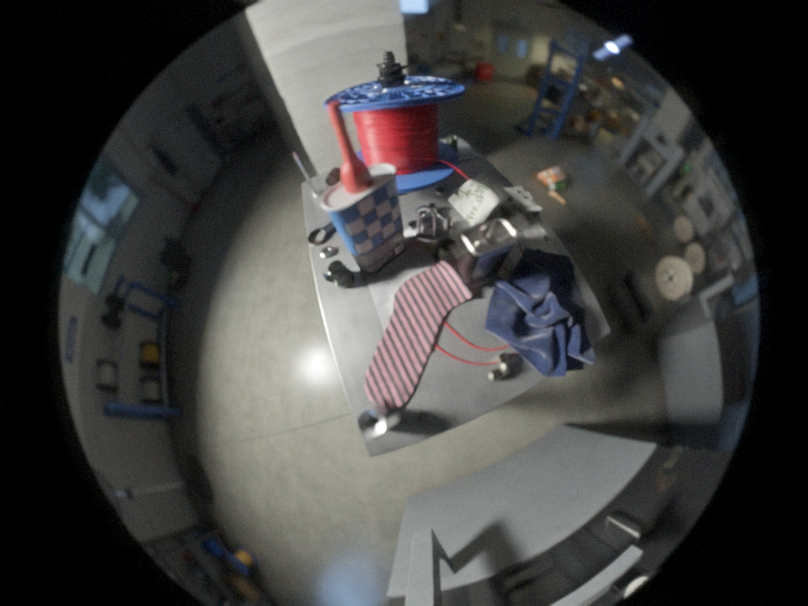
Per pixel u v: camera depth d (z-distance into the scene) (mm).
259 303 1216
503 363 287
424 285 343
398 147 280
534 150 1560
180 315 1297
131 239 742
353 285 358
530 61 2014
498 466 776
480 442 898
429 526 516
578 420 861
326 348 1093
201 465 867
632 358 904
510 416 921
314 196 443
